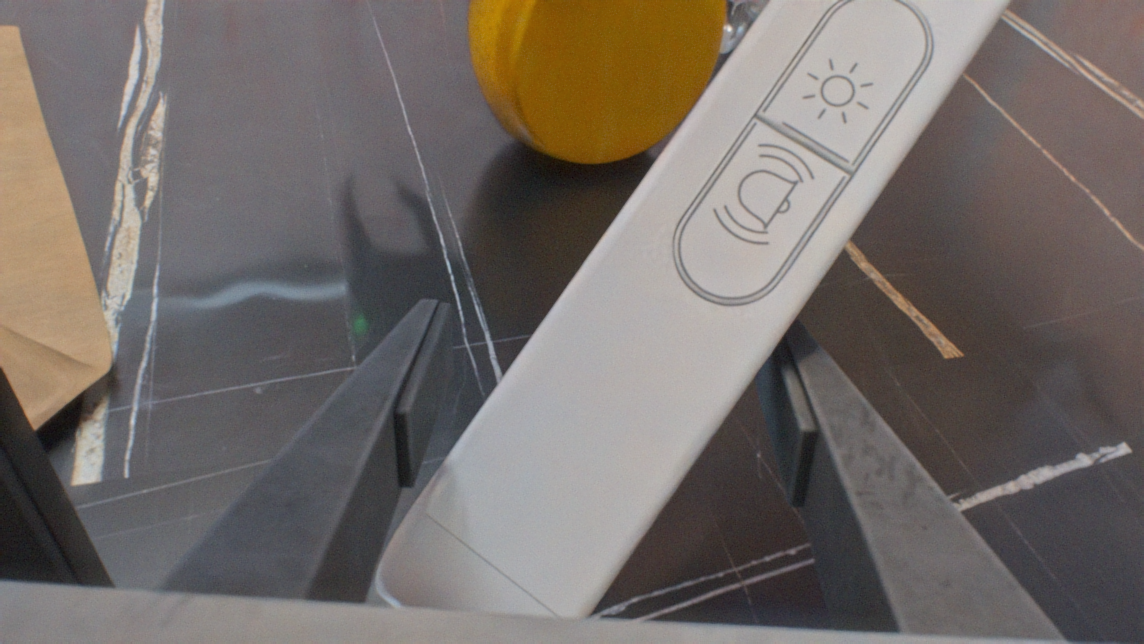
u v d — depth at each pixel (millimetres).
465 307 311
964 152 422
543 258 335
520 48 324
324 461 99
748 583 240
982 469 277
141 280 307
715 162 120
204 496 245
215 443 259
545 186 370
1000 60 503
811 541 109
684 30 344
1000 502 268
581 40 331
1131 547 259
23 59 406
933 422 290
